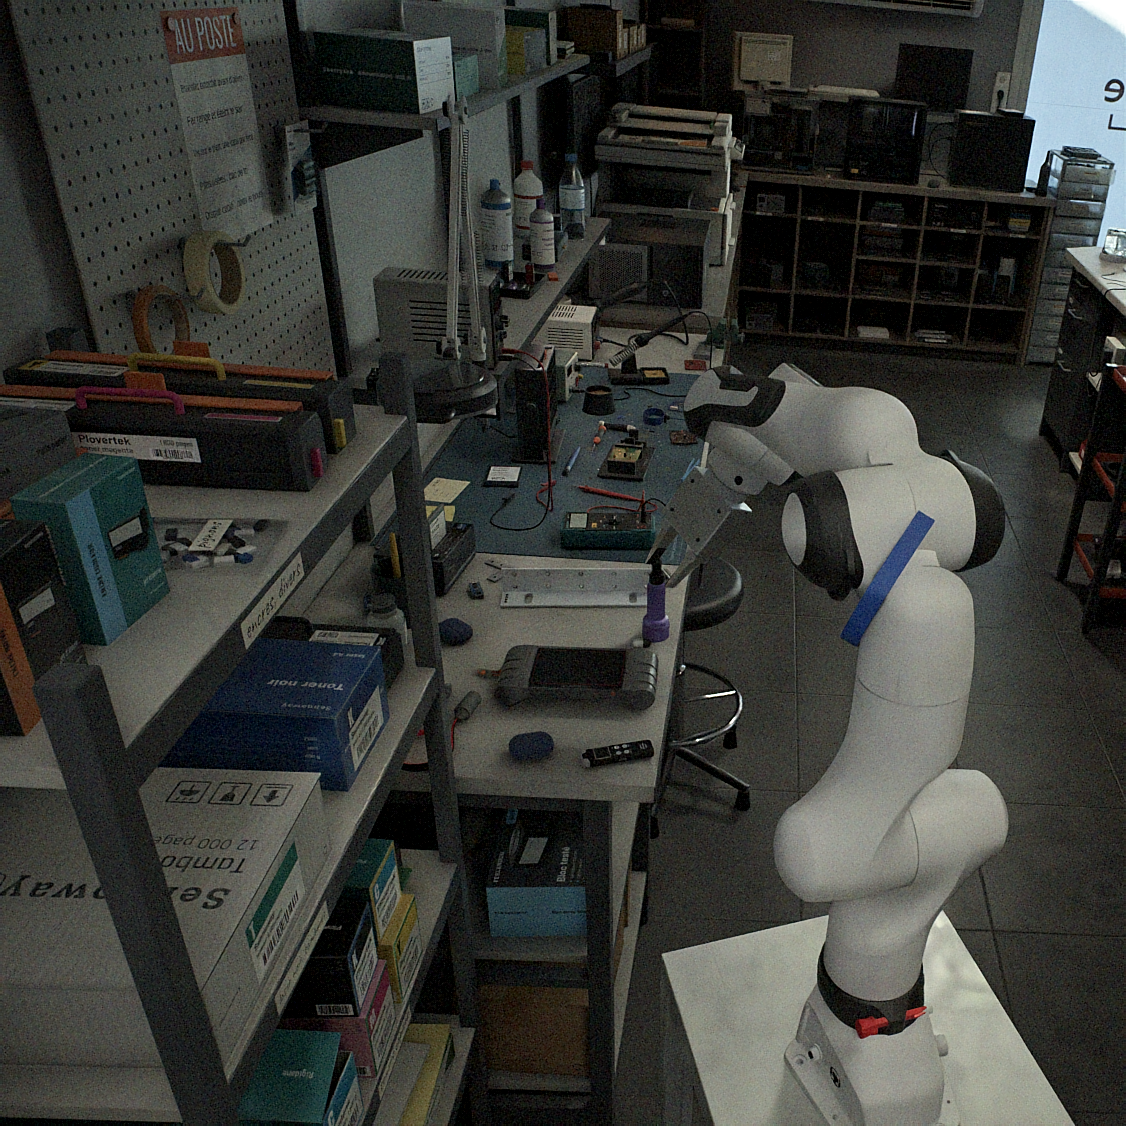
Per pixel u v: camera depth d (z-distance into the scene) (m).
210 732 1.034
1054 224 5.887
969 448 5.051
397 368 1.081
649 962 2.298
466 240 1.687
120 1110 0.772
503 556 1.957
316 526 0.892
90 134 1.094
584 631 1.764
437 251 2.337
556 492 2.203
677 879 2.513
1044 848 2.713
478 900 1.763
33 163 1.041
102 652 0.711
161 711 0.670
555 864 1.699
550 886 1.658
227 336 1.401
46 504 0.663
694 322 3.257
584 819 1.490
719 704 3.124
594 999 1.682
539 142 3.287
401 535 1.178
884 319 6.540
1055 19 5.910
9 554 0.611
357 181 1.860
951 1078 1.236
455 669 1.641
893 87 6.033
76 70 1.066
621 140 3.550
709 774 2.849
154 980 0.700
